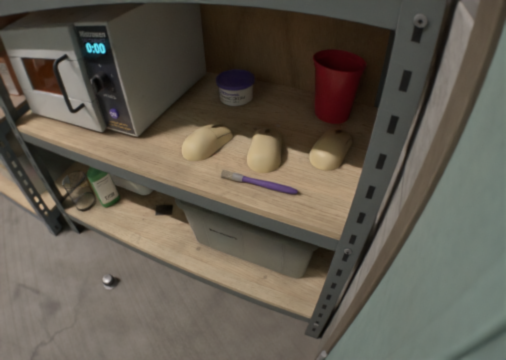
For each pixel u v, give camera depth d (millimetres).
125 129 606
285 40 682
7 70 713
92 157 603
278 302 720
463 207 127
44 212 933
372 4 233
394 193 371
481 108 128
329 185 521
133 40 508
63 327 781
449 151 168
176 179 537
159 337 781
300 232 489
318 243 490
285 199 502
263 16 660
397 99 281
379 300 251
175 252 818
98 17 462
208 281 784
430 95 270
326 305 619
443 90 219
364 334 258
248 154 554
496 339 66
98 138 625
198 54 718
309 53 681
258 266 788
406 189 289
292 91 728
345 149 566
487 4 120
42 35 490
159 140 612
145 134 627
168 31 588
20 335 747
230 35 726
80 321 798
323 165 541
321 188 517
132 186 933
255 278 765
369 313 273
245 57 754
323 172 542
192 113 673
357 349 261
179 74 674
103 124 617
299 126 633
